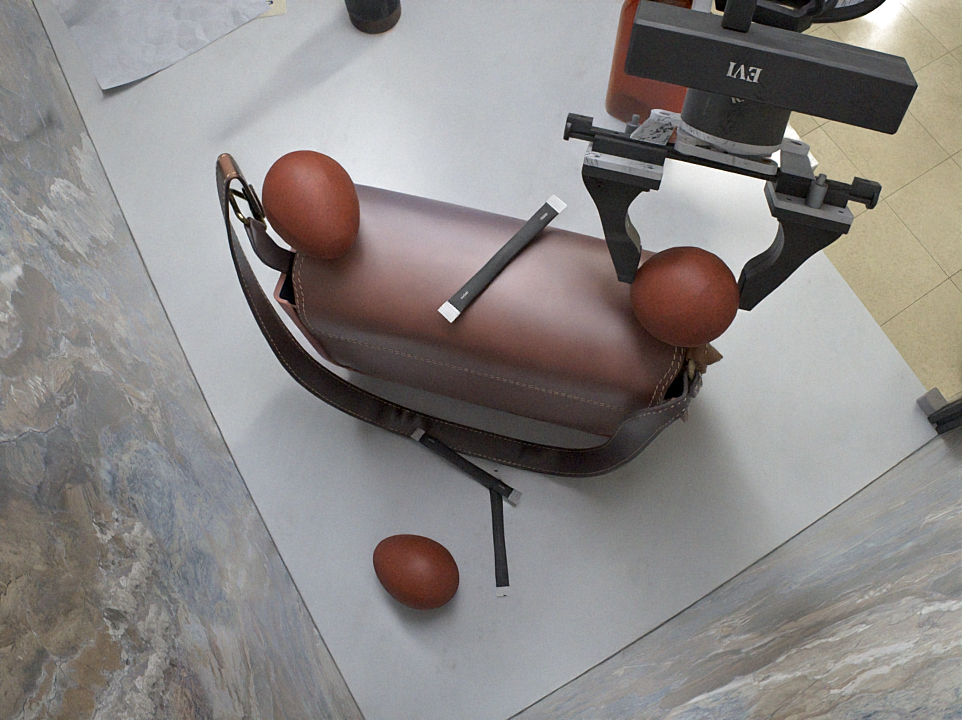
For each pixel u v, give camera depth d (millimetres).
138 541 394
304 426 701
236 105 817
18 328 387
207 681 378
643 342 482
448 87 817
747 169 404
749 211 761
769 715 266
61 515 328
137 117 817
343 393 649
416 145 794
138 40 848
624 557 658
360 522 672
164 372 624
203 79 830
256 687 437
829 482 673
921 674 218
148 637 345
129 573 363
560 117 801
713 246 750
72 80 837
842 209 395
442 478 683
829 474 675
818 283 735
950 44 1792
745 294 436
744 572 640
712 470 680
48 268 478
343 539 668
